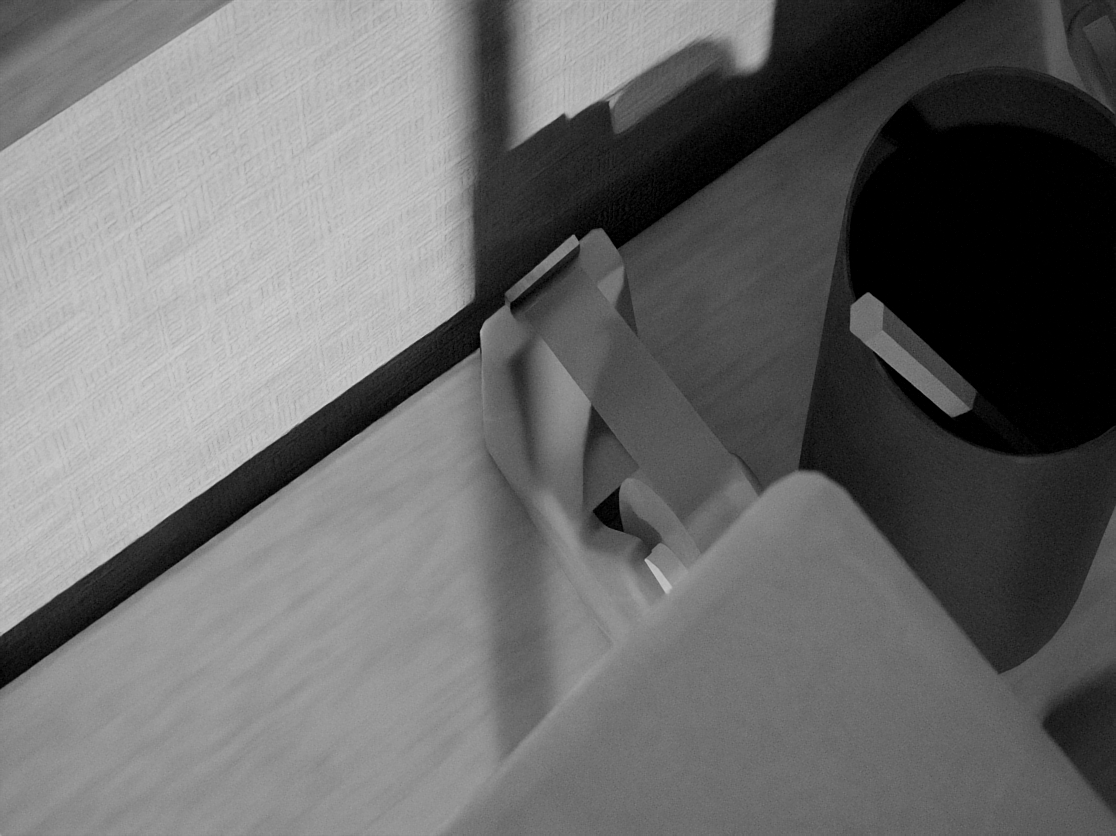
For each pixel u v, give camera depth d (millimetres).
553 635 606
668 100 637
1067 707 601
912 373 489
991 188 583
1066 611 599
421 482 620
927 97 547
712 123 661
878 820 179
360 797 590
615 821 181
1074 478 523
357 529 615
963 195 586
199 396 590
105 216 516
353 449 624
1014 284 610
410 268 612
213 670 601
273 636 605
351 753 594
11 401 541
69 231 512
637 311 639
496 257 636
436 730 596
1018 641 589
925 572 561
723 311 640
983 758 181
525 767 184
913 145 561
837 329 541
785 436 627
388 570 612
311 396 625
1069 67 669
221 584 610
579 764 183
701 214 650
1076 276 589
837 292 538
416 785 591
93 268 526
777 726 183
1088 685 603
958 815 179
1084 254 582
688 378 632
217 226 545
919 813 179
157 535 624
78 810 588
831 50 676
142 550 624
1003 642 586
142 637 604
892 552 191
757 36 644
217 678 600
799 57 667
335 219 574
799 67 671
